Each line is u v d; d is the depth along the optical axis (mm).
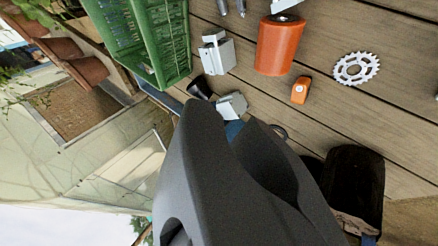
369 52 264
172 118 2957
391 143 339
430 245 1398
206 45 415
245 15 346
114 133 2498
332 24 268
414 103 272
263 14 323
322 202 73
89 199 2328
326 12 263
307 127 449
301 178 79
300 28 255
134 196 3475
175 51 461
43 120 2419
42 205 2013
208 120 82
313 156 514
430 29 211
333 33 276
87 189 2181
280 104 453
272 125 525
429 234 1326
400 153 342
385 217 1508
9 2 1114
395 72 261
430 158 313
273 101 461
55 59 876
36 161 2105
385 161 374
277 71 310
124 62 573
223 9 346
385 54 254
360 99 319
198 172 52
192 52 535
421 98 262
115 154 2292
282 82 402
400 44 237
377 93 295
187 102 96
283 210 58
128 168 2702
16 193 1866
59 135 2307
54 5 3244
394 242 1676
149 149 2923
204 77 586
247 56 413
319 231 59
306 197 70
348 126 373
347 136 392
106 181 2422
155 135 2833
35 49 863
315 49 308
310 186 77
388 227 1575
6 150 2141
